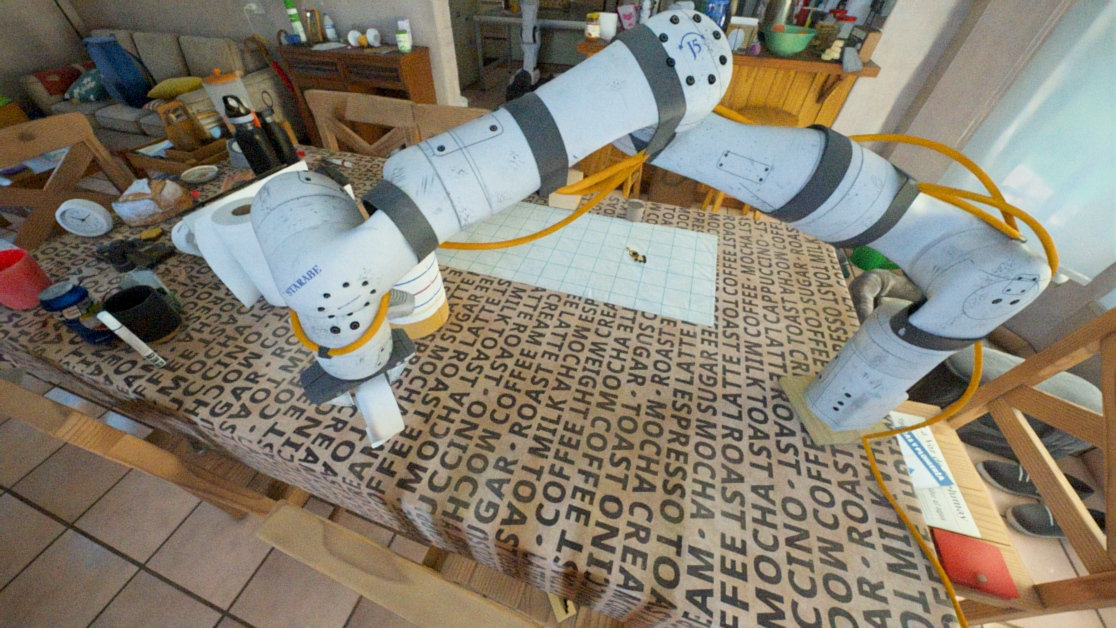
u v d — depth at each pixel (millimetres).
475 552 587
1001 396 883
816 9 2332
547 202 1124
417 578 313
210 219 719
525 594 724
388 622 1041
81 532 1189
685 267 910
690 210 1093
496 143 267
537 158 277
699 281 874
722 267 912
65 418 462
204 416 624
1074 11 1335
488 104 4141
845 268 2144
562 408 641
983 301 396
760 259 935
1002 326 1723
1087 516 695
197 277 878
